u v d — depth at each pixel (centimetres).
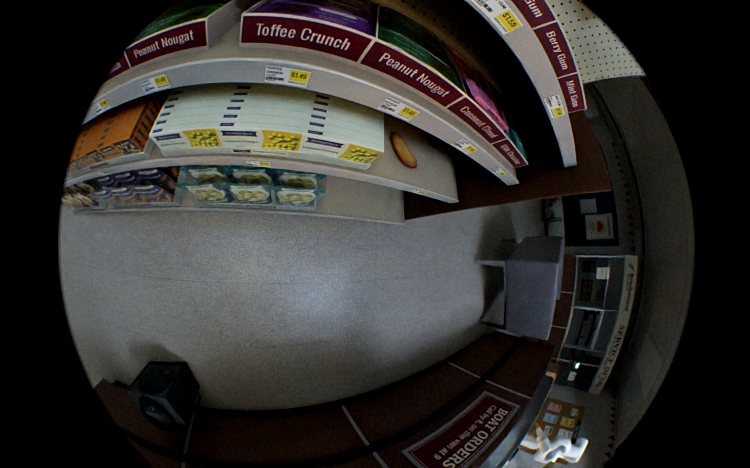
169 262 43.2
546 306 88.9
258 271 65.9
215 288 55.4
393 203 80.5
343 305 84.8
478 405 62.7
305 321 75.2
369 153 32.8
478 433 43.4
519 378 74.0
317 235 79.3
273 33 7.6
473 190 52.2
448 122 22.7
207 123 16.0
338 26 8.7
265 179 43.0
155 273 38.2
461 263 131.9
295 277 74.0
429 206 70.1
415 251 107.6
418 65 14.3
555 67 6.6
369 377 91.0
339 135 27.8
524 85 25.1
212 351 50.7
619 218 153.5
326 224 81.4
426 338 113.5
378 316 94.5
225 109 17.3
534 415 39.3
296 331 72.8
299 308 74.2
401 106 19.2
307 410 67.3
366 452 40.7
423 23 15.2
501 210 177.6
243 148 24.6
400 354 102.3
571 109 11.1
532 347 104.7
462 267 132.6
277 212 56.5
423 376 99.2
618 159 124.0
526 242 130.8
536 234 286.6
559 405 111.6
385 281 96.9
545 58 5.9
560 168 27.0
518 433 33.5
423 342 112.1
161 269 40.4
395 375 100.5
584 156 20.1
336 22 8.3
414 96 19.3
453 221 127.1
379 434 52.4
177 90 10.2
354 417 63.4
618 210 154.2
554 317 208.2
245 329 60.9
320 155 32.2
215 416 35.7
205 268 53.4
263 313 65.9
